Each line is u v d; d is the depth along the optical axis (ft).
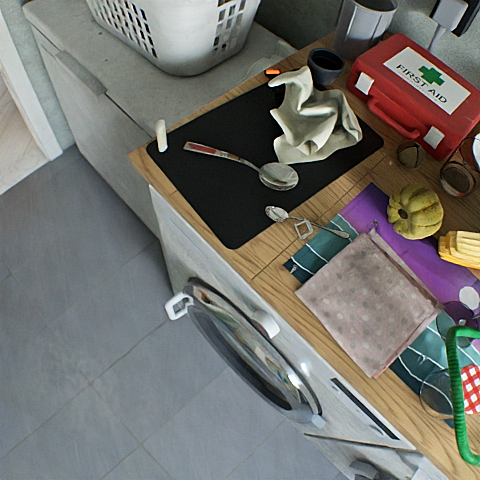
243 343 2.668
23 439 4.187
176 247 2.994
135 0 2.564
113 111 3.421
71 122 5.094
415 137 2.376
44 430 4.274
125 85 3.093
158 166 2.210
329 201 2.219
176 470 4.256
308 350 2.126
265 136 2.375
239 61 3.330
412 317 1.938
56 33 3.356
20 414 4.315
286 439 4.529
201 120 2.387
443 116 2.250
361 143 2.428
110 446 4.296
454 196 2.331
